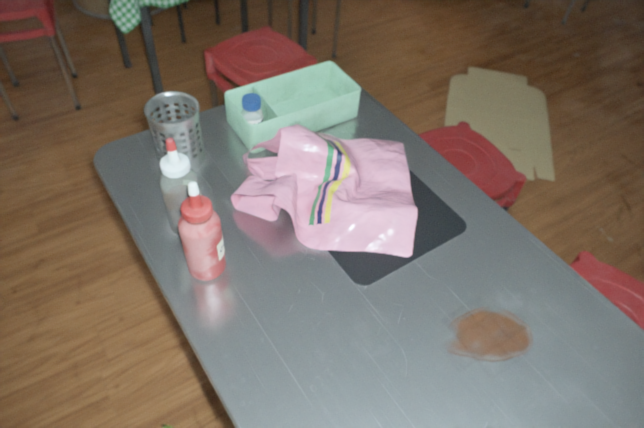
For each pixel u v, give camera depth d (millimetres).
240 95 1073
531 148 2250
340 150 975
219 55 1761
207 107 2315
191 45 2642
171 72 2477
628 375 767
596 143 2304
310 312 807
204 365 742
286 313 803
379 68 2601
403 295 837
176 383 1476
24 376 1464
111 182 966
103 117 2229
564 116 2423
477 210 971
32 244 1767
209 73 1826
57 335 1552
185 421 1408
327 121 1088
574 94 2547
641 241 1934
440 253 899
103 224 1842
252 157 1032
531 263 895
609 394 745
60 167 2016
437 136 1542
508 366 765
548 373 762
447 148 1505
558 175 2150
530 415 719
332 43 2732
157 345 1549
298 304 815
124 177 976
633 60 2792
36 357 1503
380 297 832
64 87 2352
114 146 1031
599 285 1213
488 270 880
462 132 1561
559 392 743
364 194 967
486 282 863
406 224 886
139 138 1051
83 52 2545
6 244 1761
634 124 2413
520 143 2269
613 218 2005
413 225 890
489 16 3028
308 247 891
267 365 745
